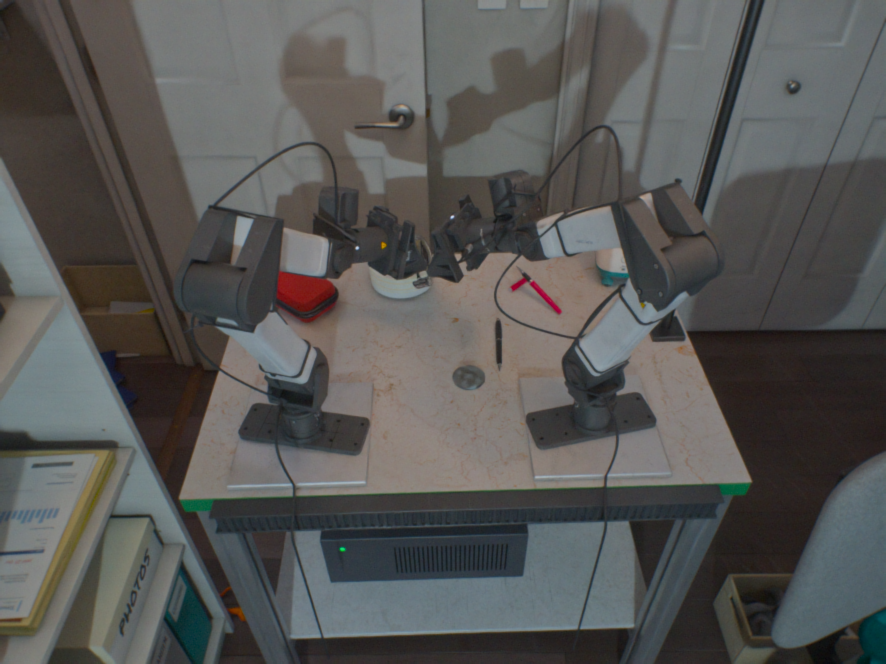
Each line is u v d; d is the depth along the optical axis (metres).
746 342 2.439
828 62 1.815
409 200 1.865
